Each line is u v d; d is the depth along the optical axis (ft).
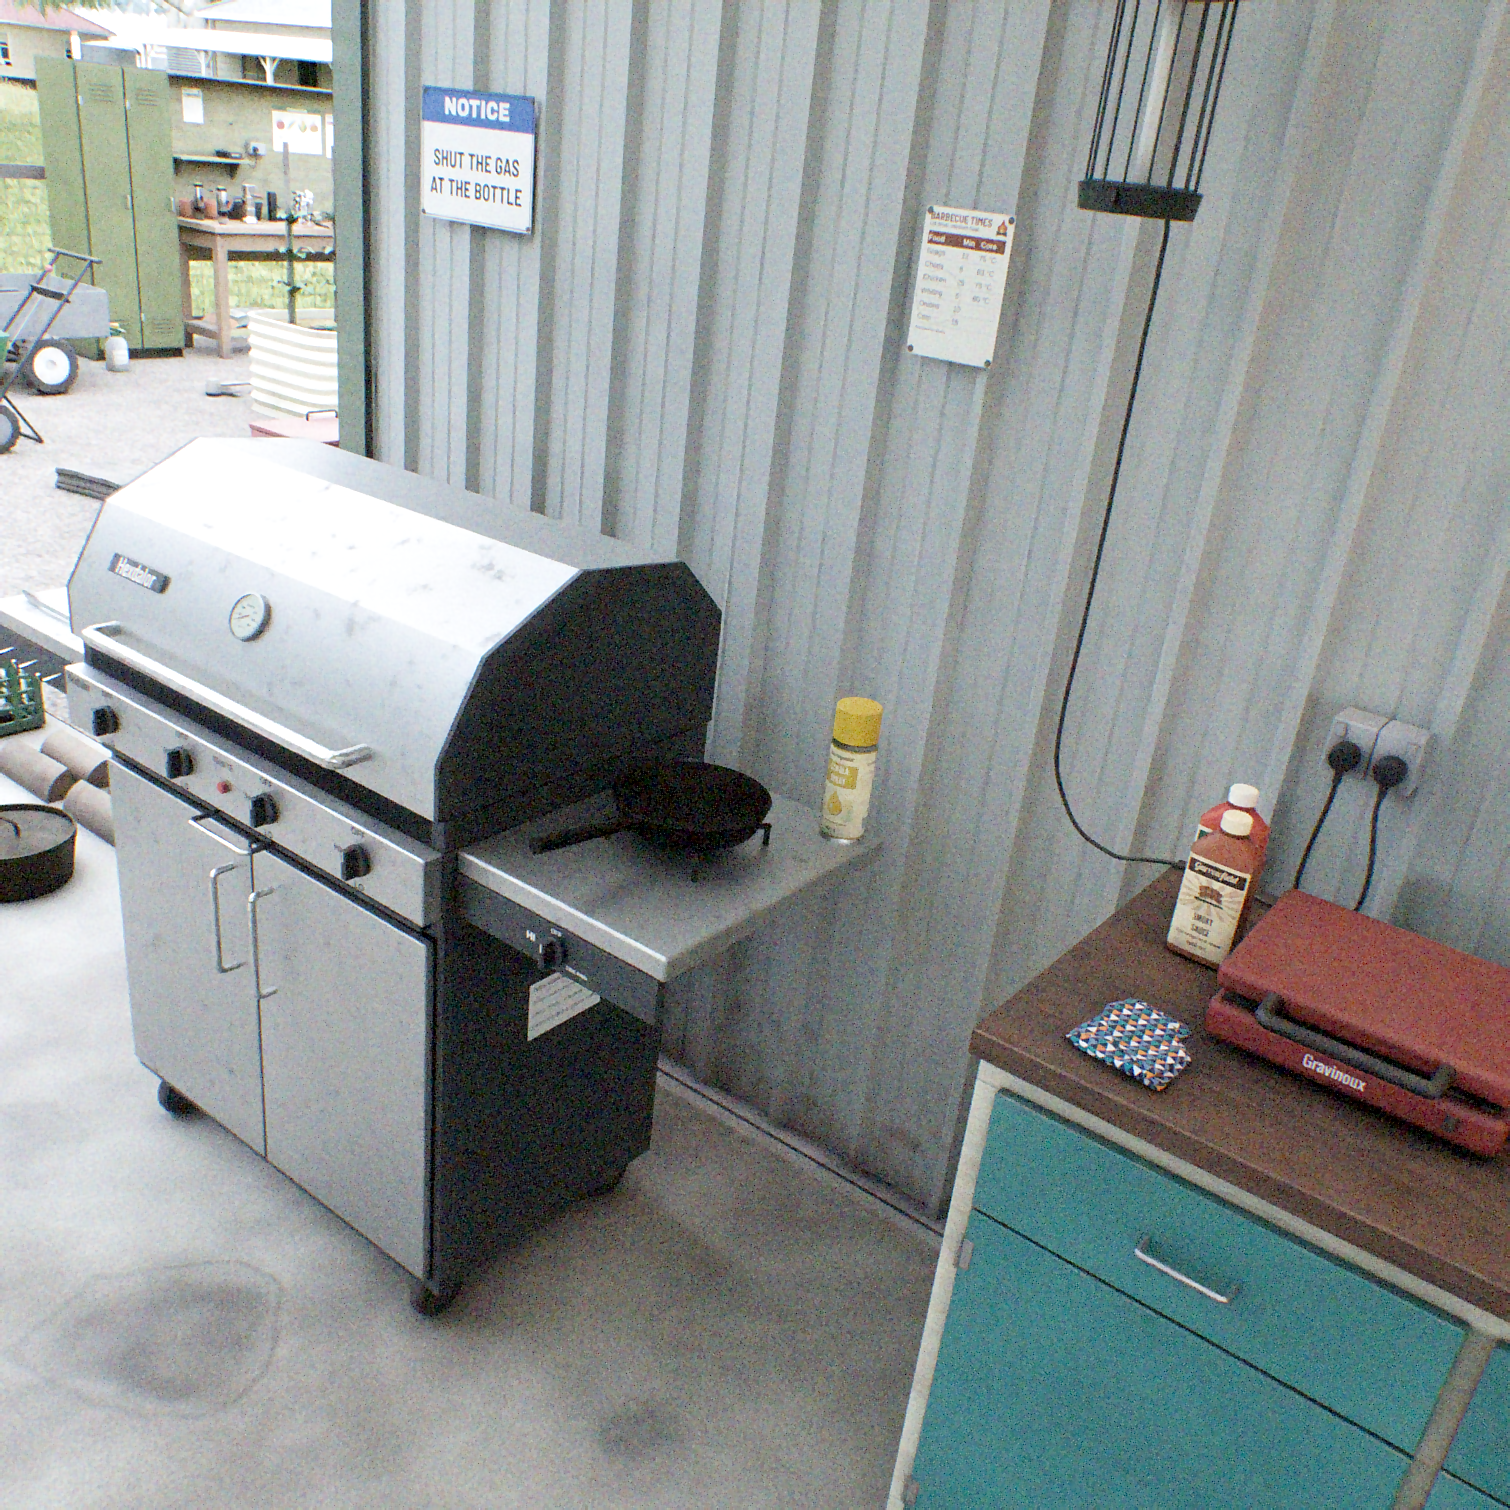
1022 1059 5.115
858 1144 8.822
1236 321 6.149
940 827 7.862
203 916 7.502
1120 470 6.657
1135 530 6.692
